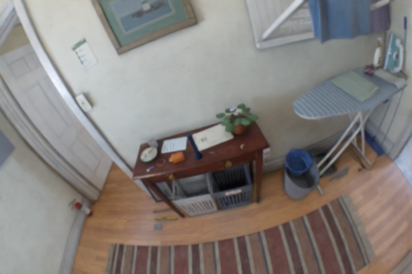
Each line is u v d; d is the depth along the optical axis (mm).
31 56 1209
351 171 840
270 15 593
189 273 829
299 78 792
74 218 1401
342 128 1036
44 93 1365
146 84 845
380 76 463
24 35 1229
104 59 754
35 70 1258
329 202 791
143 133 1051
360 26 242
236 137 797
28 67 1171
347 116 951
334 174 931
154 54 749
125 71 799
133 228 1302
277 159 1220
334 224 642
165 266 921
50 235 1003
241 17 627
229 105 918
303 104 642
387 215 350
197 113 954
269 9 576
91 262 1034
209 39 702
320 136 1086
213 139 847
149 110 944
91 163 1830
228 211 1167
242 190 964
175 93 877
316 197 892
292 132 1049
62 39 666
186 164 780
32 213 941
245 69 785
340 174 854
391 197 406
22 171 1018
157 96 889
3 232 561
